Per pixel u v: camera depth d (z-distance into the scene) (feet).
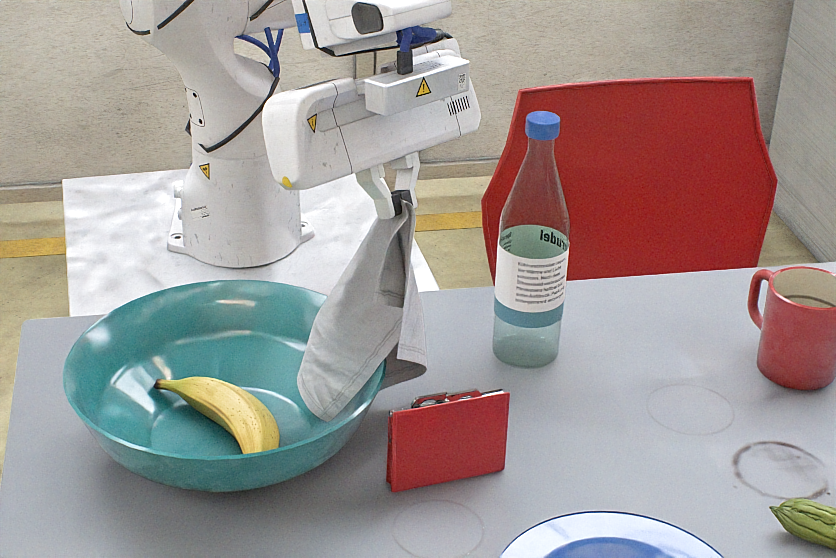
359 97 3.495
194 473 3.541
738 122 6.062
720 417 4.174
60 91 9.702
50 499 3.756
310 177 3.397
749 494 3.854
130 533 3.643
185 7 4.874
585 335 4.561
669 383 4.327
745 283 4.892
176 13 4.876
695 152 6.119
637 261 6.287
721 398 4.262
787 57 10.247
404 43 3.343
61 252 9.798
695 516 3.765
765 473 3.939
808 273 4.362
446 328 4.577
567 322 4.630
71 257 5.513
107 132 9.924
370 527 3.690
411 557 3.591
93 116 9.842
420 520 3.720
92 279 5.365
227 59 5.061
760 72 10.658
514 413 4.164
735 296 4.810
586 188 6.096
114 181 6.121
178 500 3.767
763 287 4.871
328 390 3.934
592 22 10.182
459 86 3.482
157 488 3.809
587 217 6.156
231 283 4.256
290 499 3.783
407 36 3.329
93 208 5.888
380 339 3.876
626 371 4.380
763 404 4.240
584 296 4.783
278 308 4.257
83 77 9.681
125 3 4.908
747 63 10.597
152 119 9.937
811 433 4.114
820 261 9.946
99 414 3.898
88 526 3.663
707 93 6.017
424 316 4.639
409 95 3.369
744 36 10.473
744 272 4.961
